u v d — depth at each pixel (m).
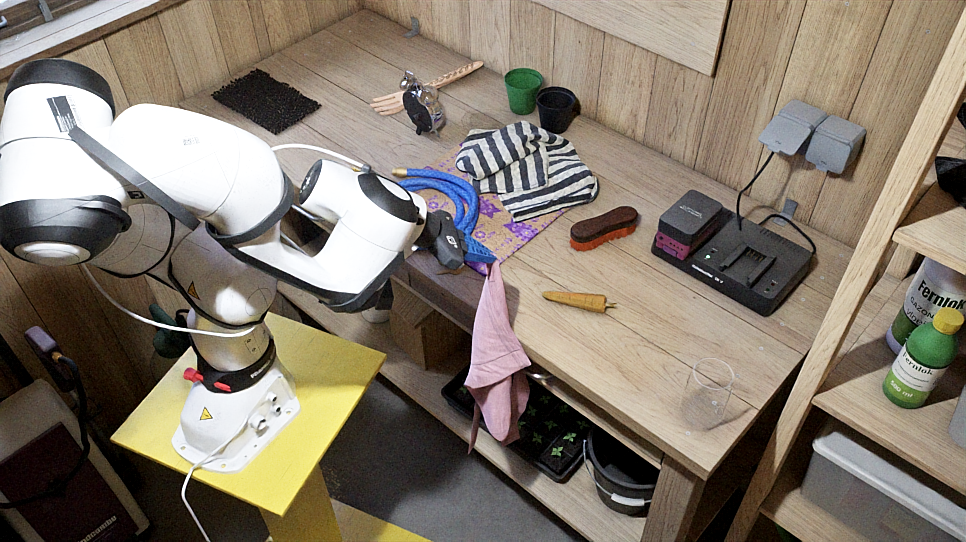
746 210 1.684
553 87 1.864
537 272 1.573
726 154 1.698
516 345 1.435
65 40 1.678
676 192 1.726
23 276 1.927
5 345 1.767
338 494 2.220
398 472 2.263
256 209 0.900
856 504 1.586
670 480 1.462
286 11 2.117
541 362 1.448
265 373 1.297
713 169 1.745
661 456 1.442
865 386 1.353
